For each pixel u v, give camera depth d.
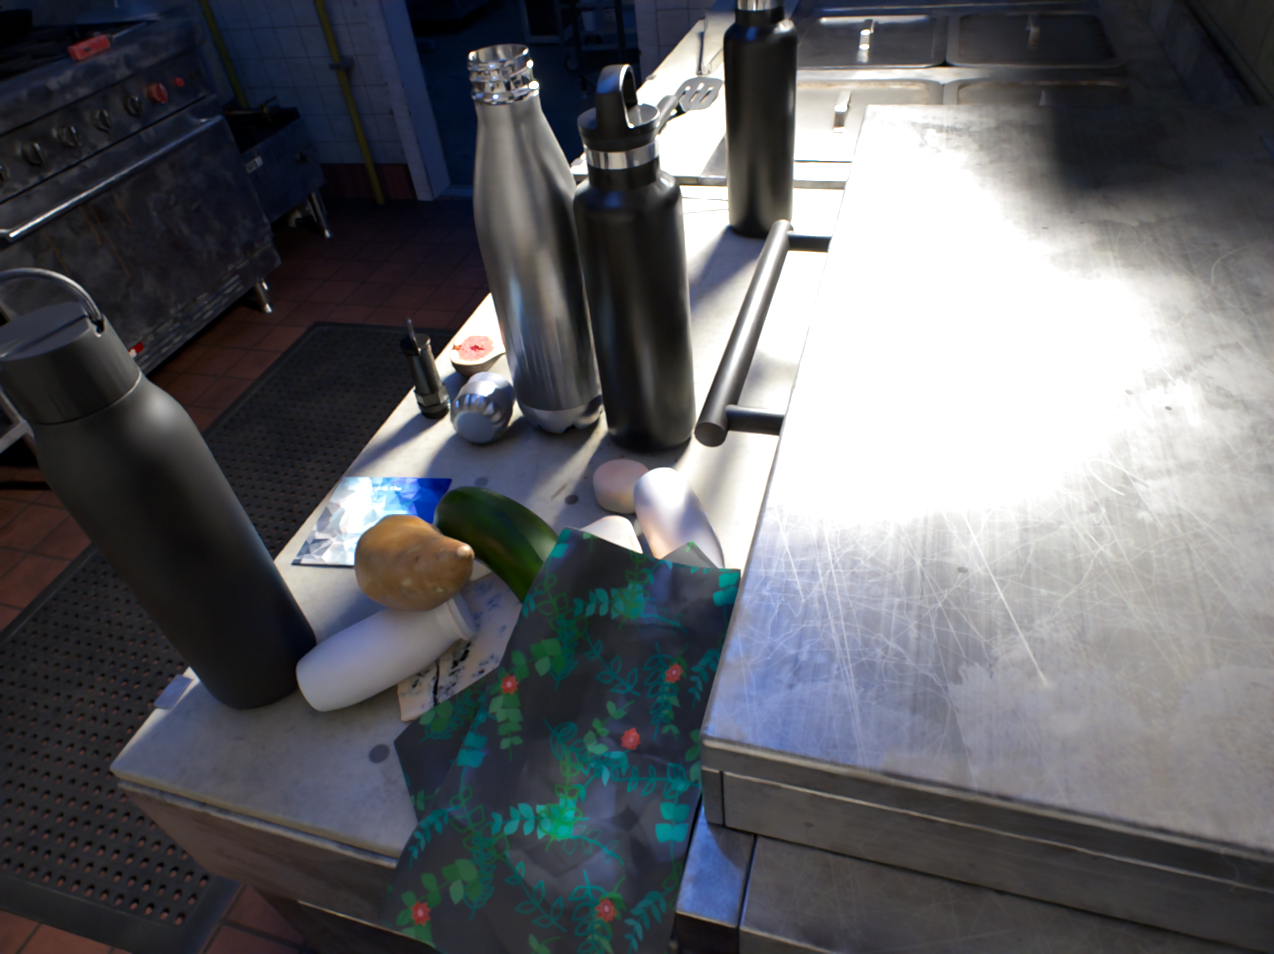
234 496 0.450
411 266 2.972
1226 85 0.965
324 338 2.635
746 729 0.342
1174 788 0.305
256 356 2.613
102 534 0.400
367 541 0.469
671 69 1.409
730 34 0.786
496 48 0.526
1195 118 0.761
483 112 0.521
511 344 0.624
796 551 0.412
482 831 0.414
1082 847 0.313
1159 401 0.468
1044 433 0.458
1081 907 0.343
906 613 0.377
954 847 0.340
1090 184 0.681
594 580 0.453
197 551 0.423
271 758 0.483
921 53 1.340
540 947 0.400
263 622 0.473
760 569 0.406
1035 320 0.541
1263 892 0.298
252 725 0.502
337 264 3.050
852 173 0.743
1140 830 0.297
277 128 2.901
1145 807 0.301
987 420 0.471
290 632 0.495
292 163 2.949
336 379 2.446
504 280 0.582
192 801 0.482
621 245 0.527
